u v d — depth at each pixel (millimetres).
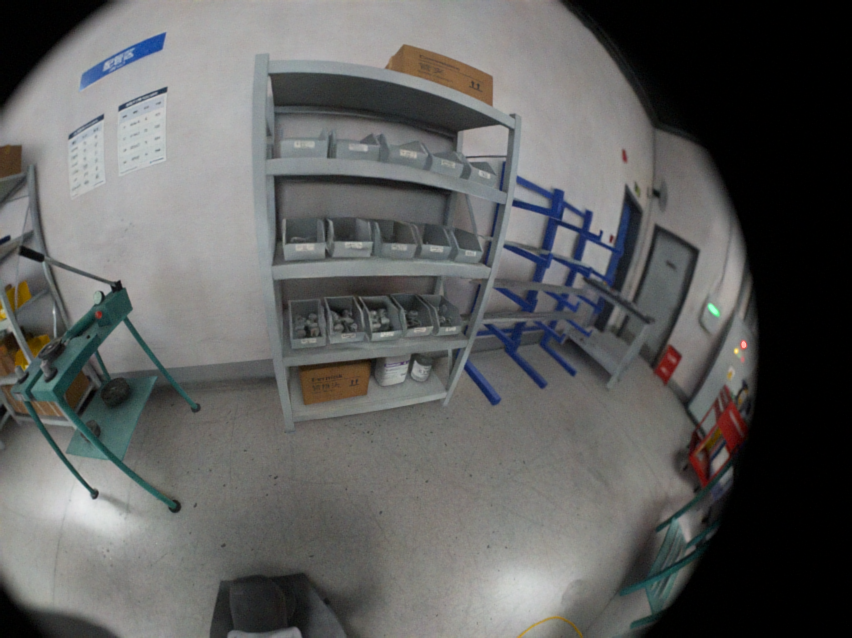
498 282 1323
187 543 701
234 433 1227
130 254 931
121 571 468
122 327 1140
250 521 848
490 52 525
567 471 951
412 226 895
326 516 903
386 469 1103
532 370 1652
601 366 1799
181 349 1340
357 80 483
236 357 1468
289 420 1202
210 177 854
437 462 1125
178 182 818
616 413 1234
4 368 534
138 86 413
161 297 1122
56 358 472
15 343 662
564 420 1272
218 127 718
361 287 1371
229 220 1002
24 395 332
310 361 1007
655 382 1490
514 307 1723
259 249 702
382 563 730
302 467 1099
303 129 820
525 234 1335
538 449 1118
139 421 1185
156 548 633
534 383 1609
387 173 634
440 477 1053
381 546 792
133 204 793
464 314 1468
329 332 1095
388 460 1145
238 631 322
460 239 1020
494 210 1205
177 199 865
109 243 849
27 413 781
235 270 1157
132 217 828
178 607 447
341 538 822
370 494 995
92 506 656
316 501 959
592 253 1547
